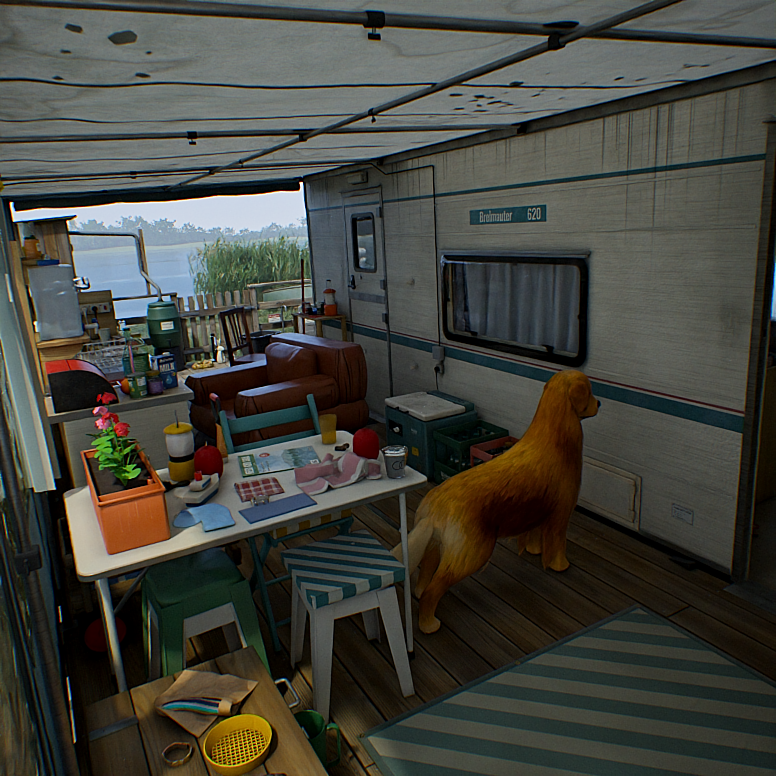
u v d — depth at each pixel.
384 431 4.949
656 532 3.035
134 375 2.871
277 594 2.816
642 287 2.877
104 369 3.612
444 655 2.360
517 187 3.474
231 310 5.785
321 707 2.050
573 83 2.096
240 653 1.744
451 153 3.935
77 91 1.528
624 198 2.883
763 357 2.478
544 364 3.519
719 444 2.671
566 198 3.183
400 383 4.976
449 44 1.497
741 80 2.331
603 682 2.173
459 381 4.266
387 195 4.682
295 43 1.358
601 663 2.265
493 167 3.619
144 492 1.751
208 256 20.625
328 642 2.033
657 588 2.698
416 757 1.912
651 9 1.243
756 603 2.555
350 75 1.656
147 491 1.817
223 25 1.215
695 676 2.176
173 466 2.226
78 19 1.105
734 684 2.130
